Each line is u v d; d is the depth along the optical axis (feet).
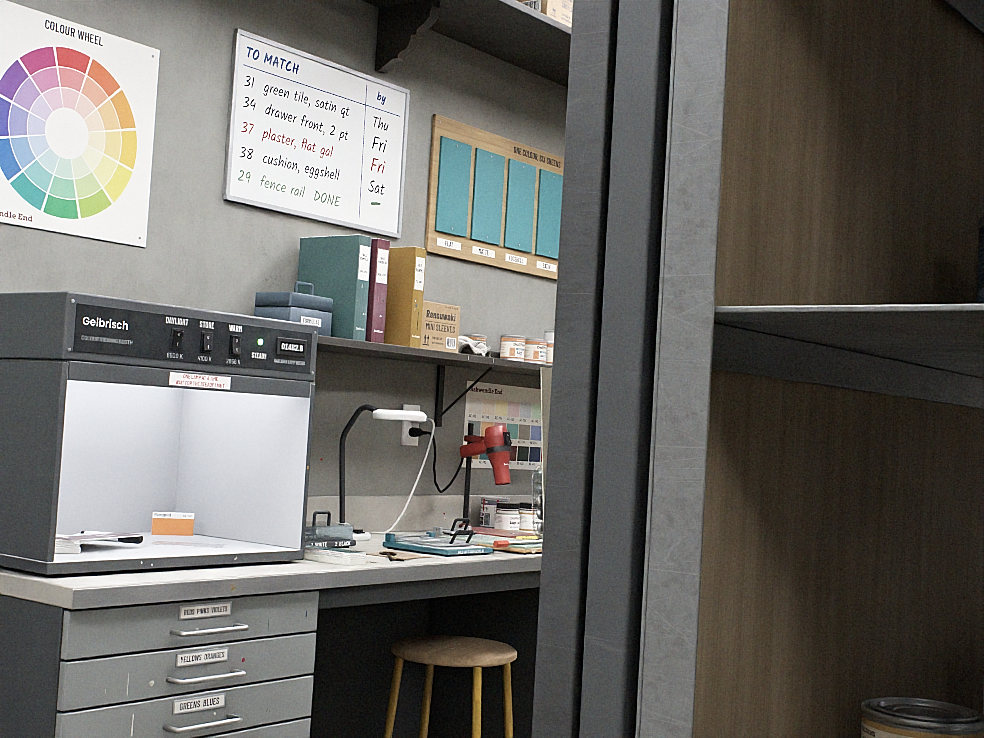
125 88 9.884
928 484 3.850
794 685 3.153
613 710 2.537
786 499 3.101
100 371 7.835
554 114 14.293
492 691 12.016
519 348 12.598
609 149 2.675
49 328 7.727
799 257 3.135
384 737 10.866
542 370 3.063
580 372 2.647
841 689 3.374
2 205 9.100
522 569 10.609
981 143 4.175
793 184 3.102
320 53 11.500
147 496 9.764
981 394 4.020
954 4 3.772
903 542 3.700
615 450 2.577
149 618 7.769
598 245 2.650
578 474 2.632
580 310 2.658
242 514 9.520
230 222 10.730
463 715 12.194
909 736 3.039
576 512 2.629
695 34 2.538
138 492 9.699
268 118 10.998
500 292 13.588
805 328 2.697
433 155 12.657
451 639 11.434
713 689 2.833
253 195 10.882
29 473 7.741
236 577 8.242
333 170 11.610
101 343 7.833
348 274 10.866
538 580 10.970
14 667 7.601
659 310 2.541
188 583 7.937
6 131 9.115
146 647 7.755
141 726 7.736
